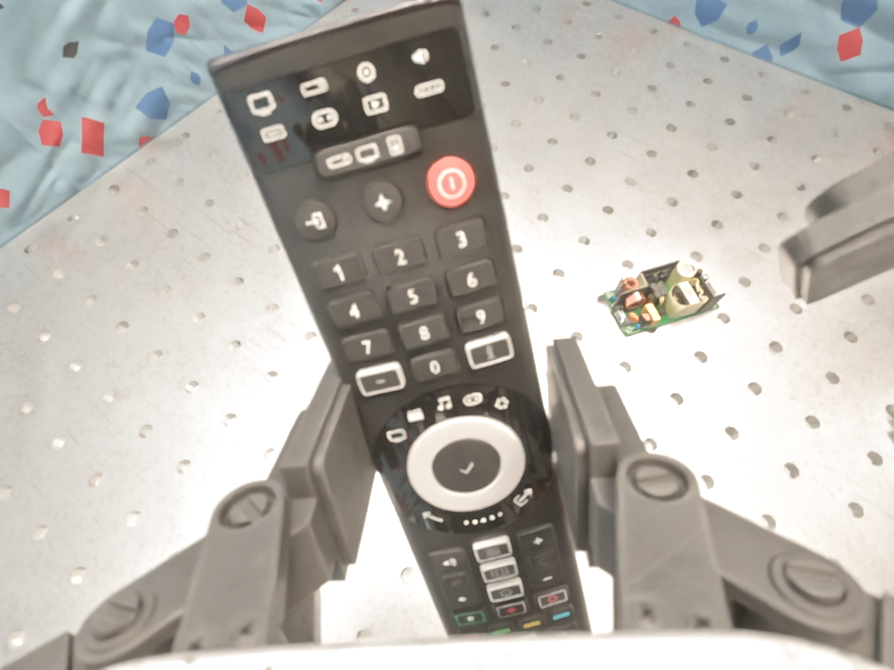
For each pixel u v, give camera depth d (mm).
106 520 403
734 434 435
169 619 71
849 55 584
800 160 566
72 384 455
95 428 437
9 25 434
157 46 539
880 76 581
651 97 615
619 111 605
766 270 501
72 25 470
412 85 84
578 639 51
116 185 562
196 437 432
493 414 115
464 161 93
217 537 77
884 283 493
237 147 586
